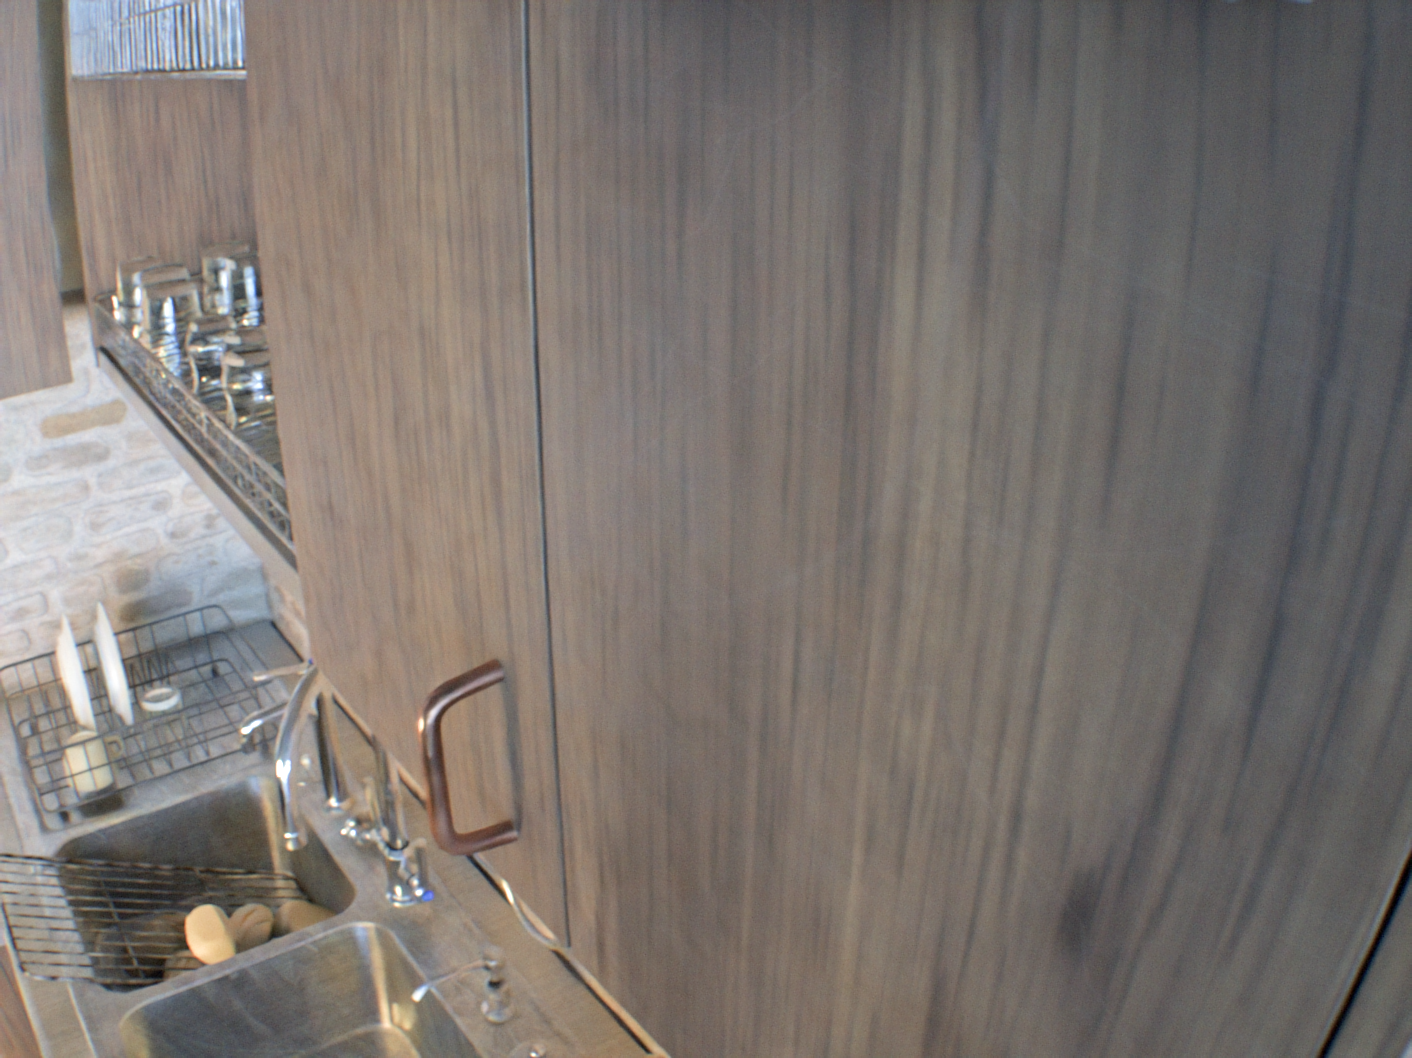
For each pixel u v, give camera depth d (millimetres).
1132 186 213
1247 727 223
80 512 1839
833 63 267
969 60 235
